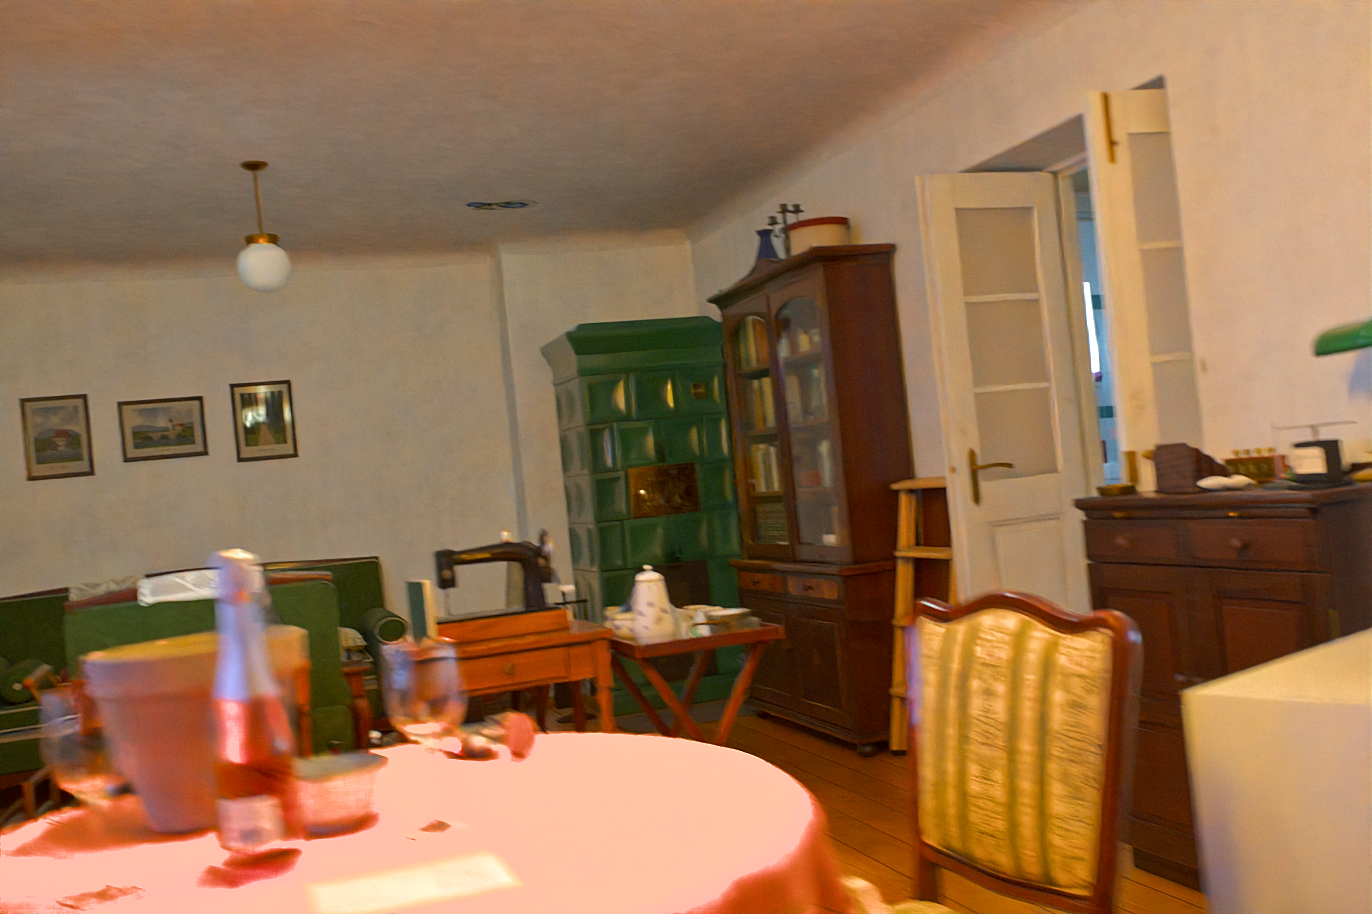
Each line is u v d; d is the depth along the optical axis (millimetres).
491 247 7146
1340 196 3155
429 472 7144
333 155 5091
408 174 5499
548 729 6379
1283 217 3327
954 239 4592
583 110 4831
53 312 6601
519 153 5348
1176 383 3749
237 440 6827
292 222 6179
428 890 1242
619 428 6632
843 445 5103
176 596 3861
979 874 1899
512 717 1791
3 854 1566
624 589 6615
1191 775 3192
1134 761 3386
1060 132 4271
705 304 7265
